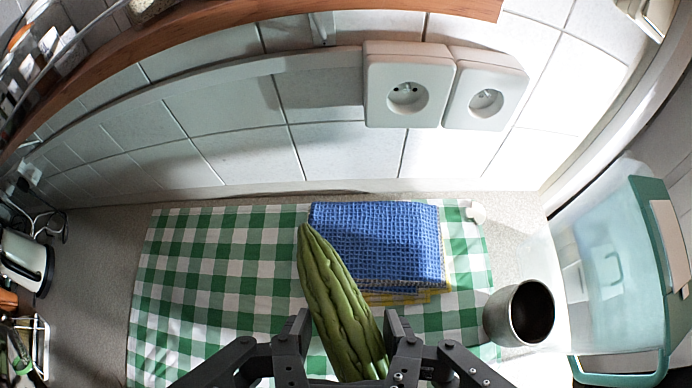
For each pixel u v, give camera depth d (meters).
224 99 0.248
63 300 0.329
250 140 0.315
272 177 0.396
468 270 0.352
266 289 0.355
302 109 0.272
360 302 0.145
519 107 0.250
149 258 0.382
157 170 0.358
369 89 0.204
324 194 0.424
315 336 0.322
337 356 0.127
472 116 0.226
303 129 0.301
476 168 0.373
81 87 0.114
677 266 0.079
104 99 0.204
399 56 0.180
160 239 0.399
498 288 0.336
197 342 0.315
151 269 0.372
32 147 0.220
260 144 0.323
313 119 0.287
